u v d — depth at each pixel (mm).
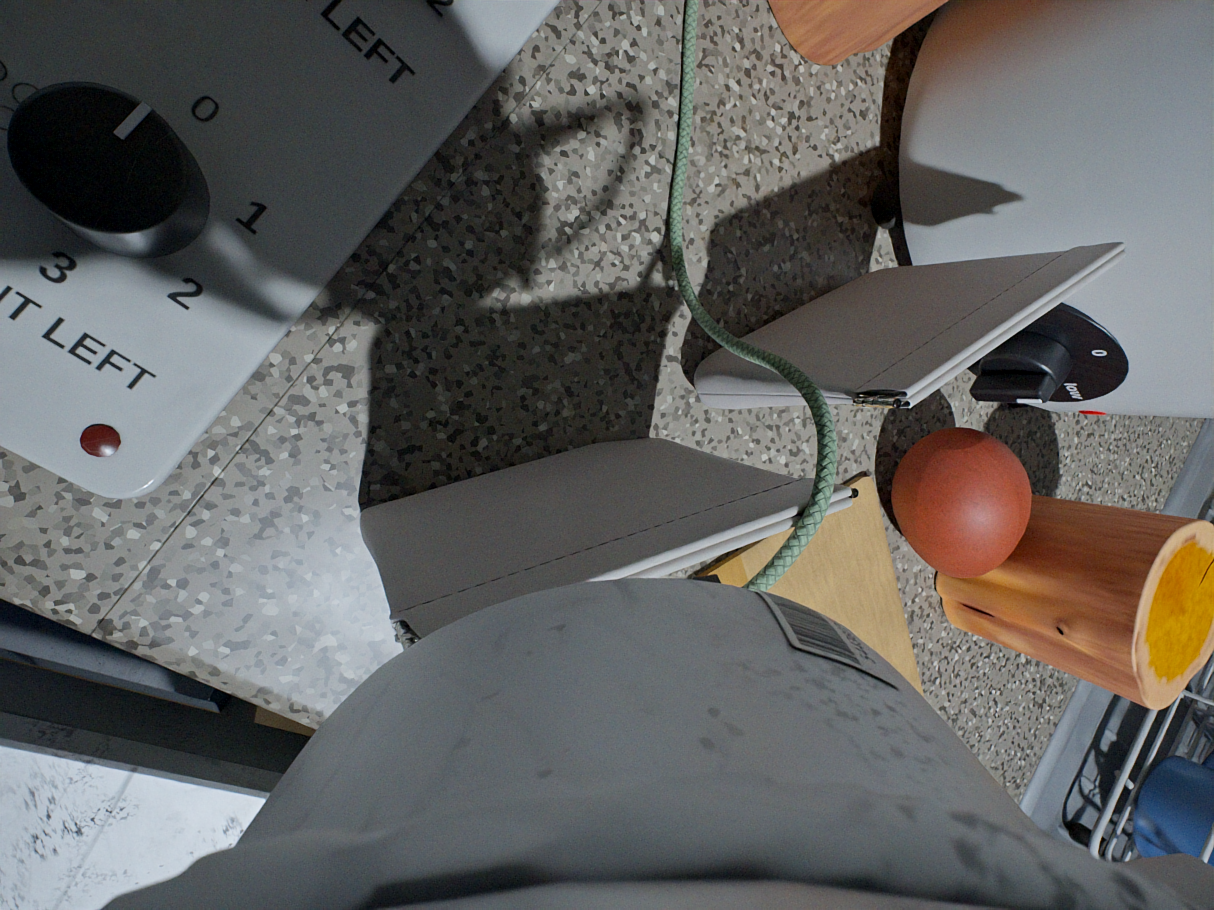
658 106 239
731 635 56
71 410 166
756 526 142
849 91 279
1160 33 189
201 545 189
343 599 209
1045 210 229
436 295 211
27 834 181
